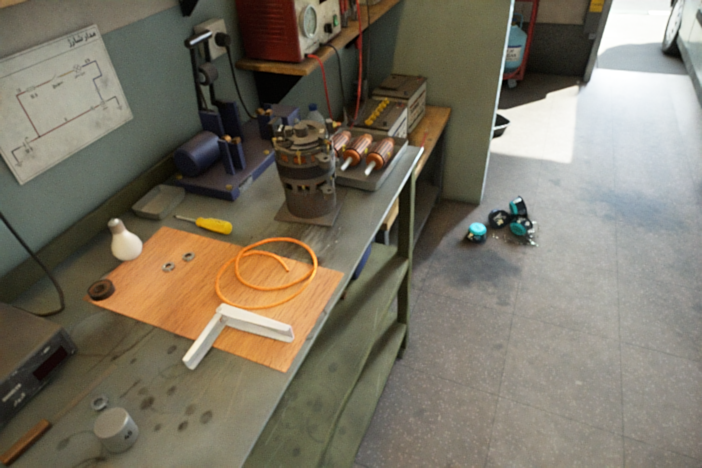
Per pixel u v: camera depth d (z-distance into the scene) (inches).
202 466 24.25
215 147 44.90
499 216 89.39
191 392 27.72
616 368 65.31
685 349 67.02
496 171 106.70
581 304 74.68
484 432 59.34
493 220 89.57
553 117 125.80
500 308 75.07
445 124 83.05
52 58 34.08
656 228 87.91
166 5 43.19
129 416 25.26
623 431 58.35
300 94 70.42
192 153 42.74
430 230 91.58
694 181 98.91
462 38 77.47
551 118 125.42
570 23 138.21
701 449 56.07
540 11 139.36
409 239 55.28
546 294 76.78
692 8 129.90
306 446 39.68
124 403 27.43
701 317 71.24
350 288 53.90
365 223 39.43
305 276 34.30
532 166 107.41
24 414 27.27
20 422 26.88
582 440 57.79
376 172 45.56
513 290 77.92
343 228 39.09
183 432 25.78
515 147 114.61
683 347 67.30
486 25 74.73
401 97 74.44
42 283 36.06
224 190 42.71
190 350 28.60
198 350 29.49
